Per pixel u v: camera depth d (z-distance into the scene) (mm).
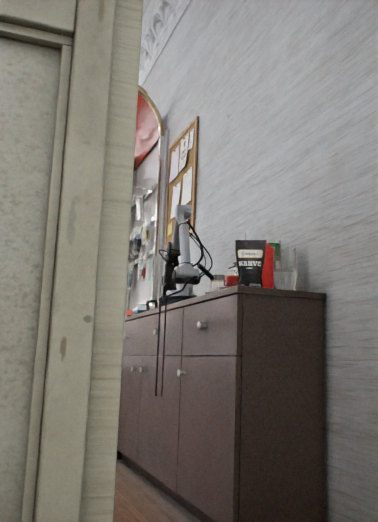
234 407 1619
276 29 2322
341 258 1725
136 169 4485
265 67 2389
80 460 558
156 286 3581
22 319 586
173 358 2193
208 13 3193
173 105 3704
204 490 1770
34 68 635
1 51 625
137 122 4123
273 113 2273
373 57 1669
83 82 623
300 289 1939
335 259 1756
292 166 2078
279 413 1658
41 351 575
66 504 547
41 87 634
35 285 597
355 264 1655
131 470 2773
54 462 549
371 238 1596
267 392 1656
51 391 559
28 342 585
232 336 1680
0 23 616
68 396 564
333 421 1683
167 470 2131
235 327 1666
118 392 651
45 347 577
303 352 1719
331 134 1847
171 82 3807
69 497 549
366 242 1616
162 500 2192
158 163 3735
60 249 585
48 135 628
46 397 557
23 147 616
